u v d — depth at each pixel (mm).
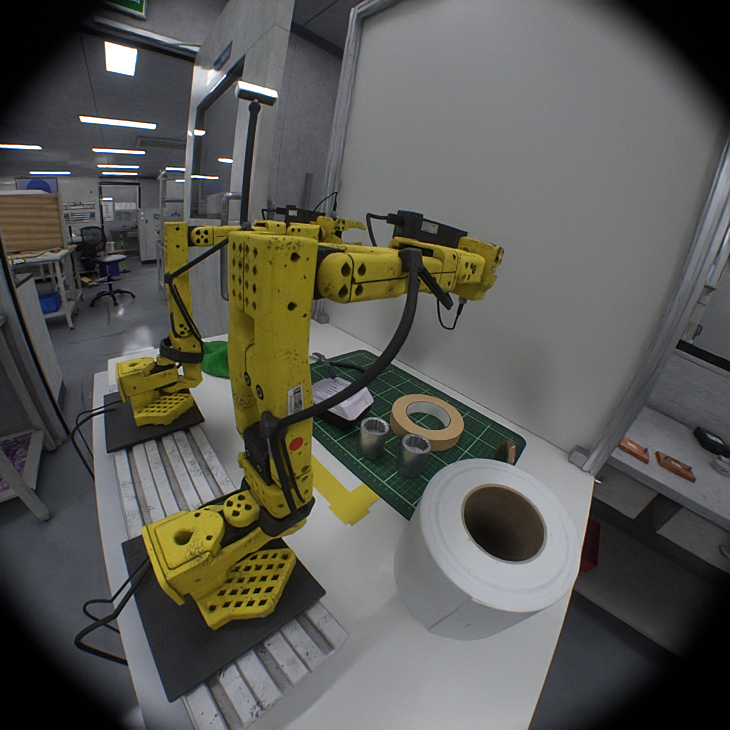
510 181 414
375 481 352
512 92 351
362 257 126
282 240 98
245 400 160
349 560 251
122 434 279
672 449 607
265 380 123
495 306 499
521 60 318
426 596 182
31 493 678
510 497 234
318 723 118
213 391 471
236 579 165
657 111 223
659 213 267
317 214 431
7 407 842
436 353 620
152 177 6355
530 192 396
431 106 463
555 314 422
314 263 113
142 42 690
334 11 918
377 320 724
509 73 340
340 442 411
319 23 1014
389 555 261
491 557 170
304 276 112
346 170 673
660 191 257
